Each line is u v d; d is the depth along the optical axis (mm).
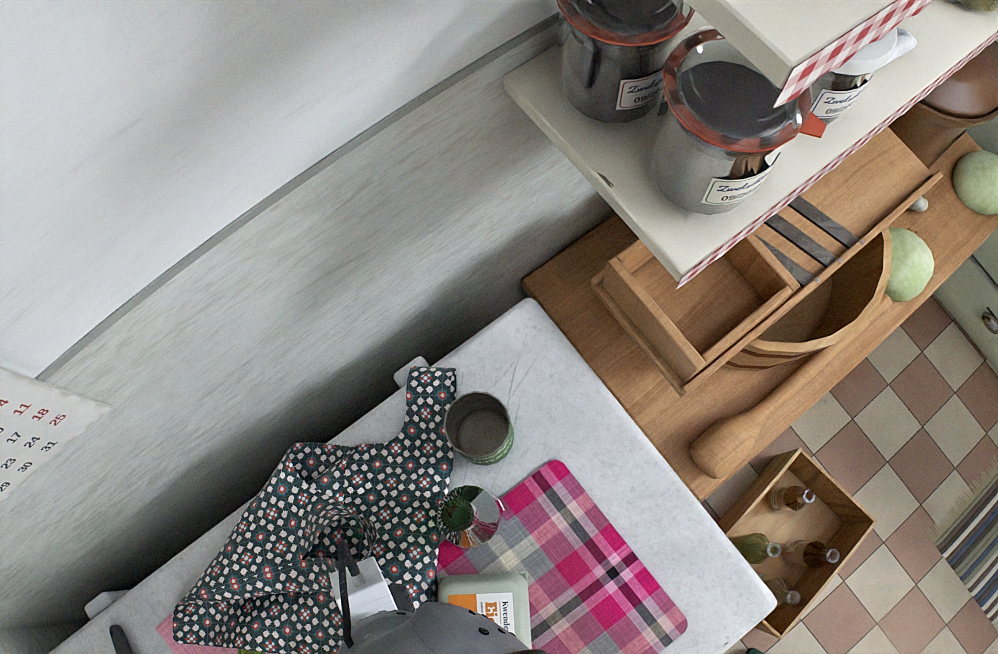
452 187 750
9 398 494
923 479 1656
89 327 517
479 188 795
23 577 771
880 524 1627
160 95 390
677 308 919
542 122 620
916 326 1771
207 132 446
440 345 1178
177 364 659
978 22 655
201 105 422
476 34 555
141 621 789
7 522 641
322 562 738
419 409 841
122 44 339
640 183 596
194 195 488
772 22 310
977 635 1534
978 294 1570
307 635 747
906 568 1593
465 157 714
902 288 1105
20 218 378
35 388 512
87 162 388
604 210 1157
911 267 1094
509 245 1006
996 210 1171
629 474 841
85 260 455
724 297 923
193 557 814
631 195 593
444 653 435
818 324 1108
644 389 1104
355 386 1066
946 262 1161
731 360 1051
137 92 375
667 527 822
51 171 371
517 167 813
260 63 428
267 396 874
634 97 558
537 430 857
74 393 566
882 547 1610
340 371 974
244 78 429
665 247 579
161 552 1080
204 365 699
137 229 472
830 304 1113
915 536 1615
